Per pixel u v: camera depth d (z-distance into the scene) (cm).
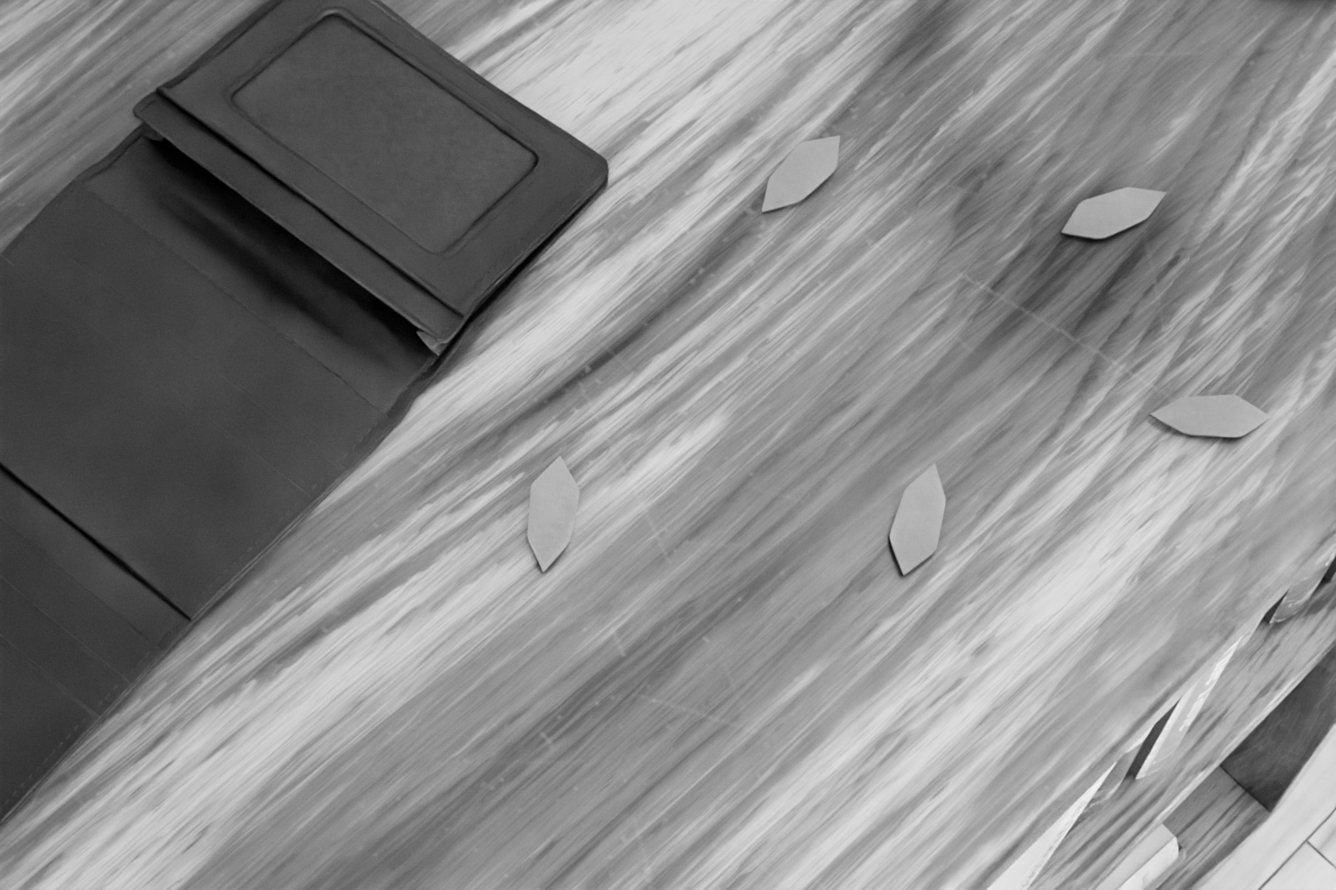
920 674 58.8
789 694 58.5
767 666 58.7
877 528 60.1
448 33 64.4
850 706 58.4
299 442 59.6
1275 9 66.0
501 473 60.1
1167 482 60.9
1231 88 65.0
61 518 58.7
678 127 63.7
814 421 61.0
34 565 58.3
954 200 63.4
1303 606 119.5
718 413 60.9
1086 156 64.1
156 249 61.1
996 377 61.7
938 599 59.5
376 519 59.5
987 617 59.4
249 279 61.1
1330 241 63.6
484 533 59.5
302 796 57.0
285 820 56.7
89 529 58.5
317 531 59.3
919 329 62.0
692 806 57.4
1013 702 58.7
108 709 57.2
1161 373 61.9
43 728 56.8
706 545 59.7
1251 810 144.7
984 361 61.8
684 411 60.9
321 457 59.5
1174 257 63.1
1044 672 59.0
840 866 57.0
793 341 61.7
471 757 57.5
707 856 57.0
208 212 61.9
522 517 59.7
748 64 64.5
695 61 64.5
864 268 62.6
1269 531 60.6
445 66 63.3
